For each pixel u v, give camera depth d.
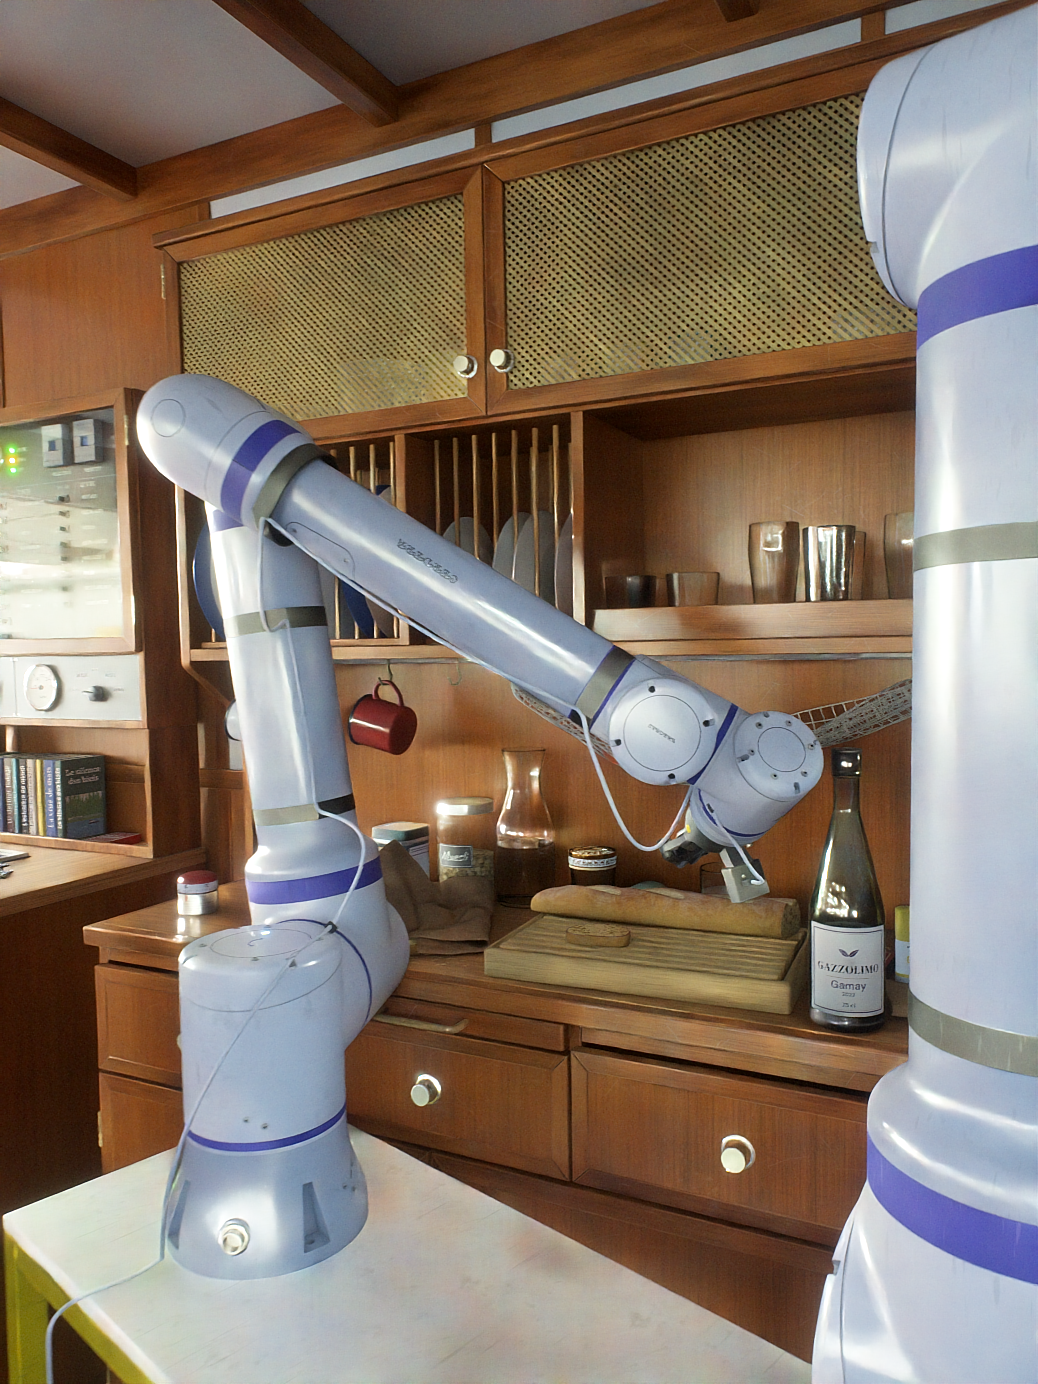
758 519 1.512
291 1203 0.959
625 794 1.633
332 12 1.553
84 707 2.022
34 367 2.228
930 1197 0.472
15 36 1.605
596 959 1.230
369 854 1.182
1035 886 0.454
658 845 1.042
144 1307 0.903
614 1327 0.864
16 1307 1.041
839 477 1.457
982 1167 0.456
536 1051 1.224
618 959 1.228
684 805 1.106
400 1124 1.321
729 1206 1.125
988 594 0.462
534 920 1.413
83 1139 1.808
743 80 1.233
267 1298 0.911
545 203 1.369
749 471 1.514
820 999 1.092
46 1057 1.738
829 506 1.466
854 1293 0.511
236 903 1.680
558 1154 1.218
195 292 1.724
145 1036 1.523
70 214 2.124
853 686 1.465
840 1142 1.067
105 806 2.183
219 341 1.776
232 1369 0.823
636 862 1.631
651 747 0.935
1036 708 0.451
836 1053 1.056
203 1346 0.851
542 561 1.487
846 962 1.072
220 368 1.638
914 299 0.523
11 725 2.322
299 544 0.986
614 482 1.480
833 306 1.210
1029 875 0.455
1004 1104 0.464
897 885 1.453
